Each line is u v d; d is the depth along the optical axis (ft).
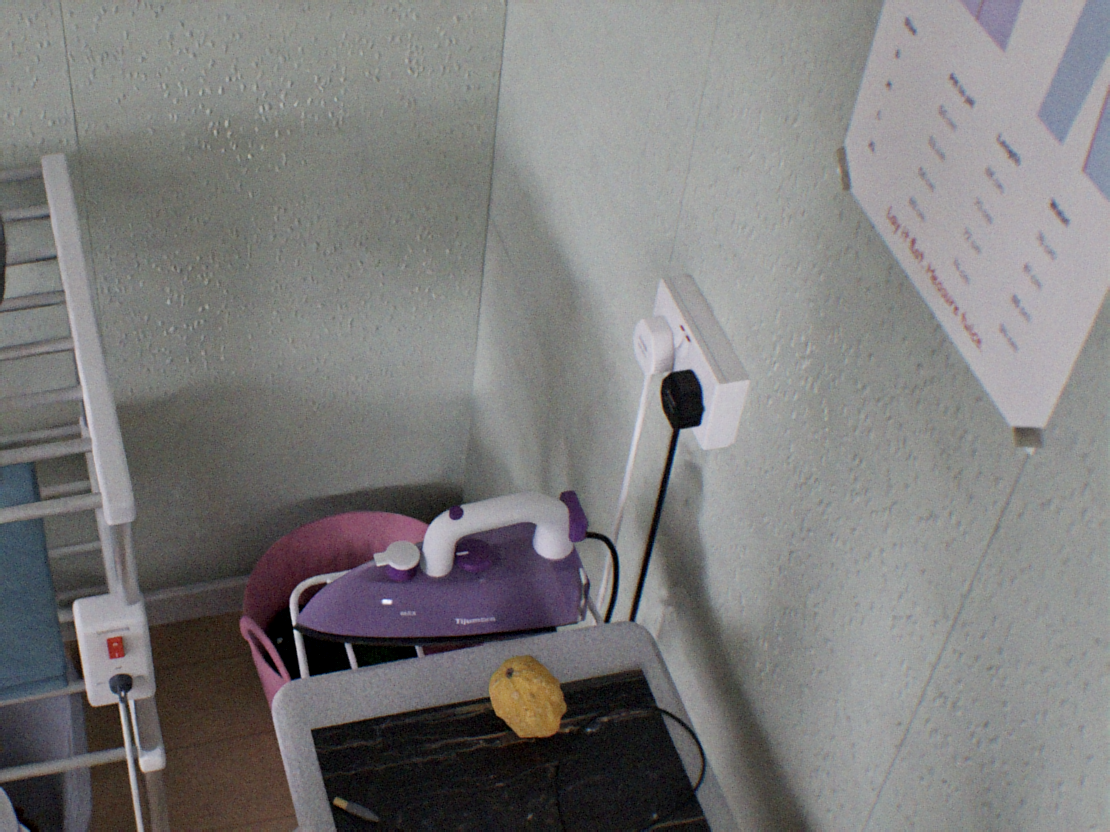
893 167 4.002
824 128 4.323
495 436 8.073
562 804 5.043
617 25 5.637
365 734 5.226
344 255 7.575
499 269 7.535
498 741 5.197
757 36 4.617
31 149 6.842
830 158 4.317
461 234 7.623
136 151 6.951
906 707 4.389
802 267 4.573
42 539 7.131
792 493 4.869
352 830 5.002
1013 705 3.872
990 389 3.743
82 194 7.052
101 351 5.864
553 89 6.397
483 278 7.827
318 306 7.765
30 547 7.088
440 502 8.935
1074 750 3.657
